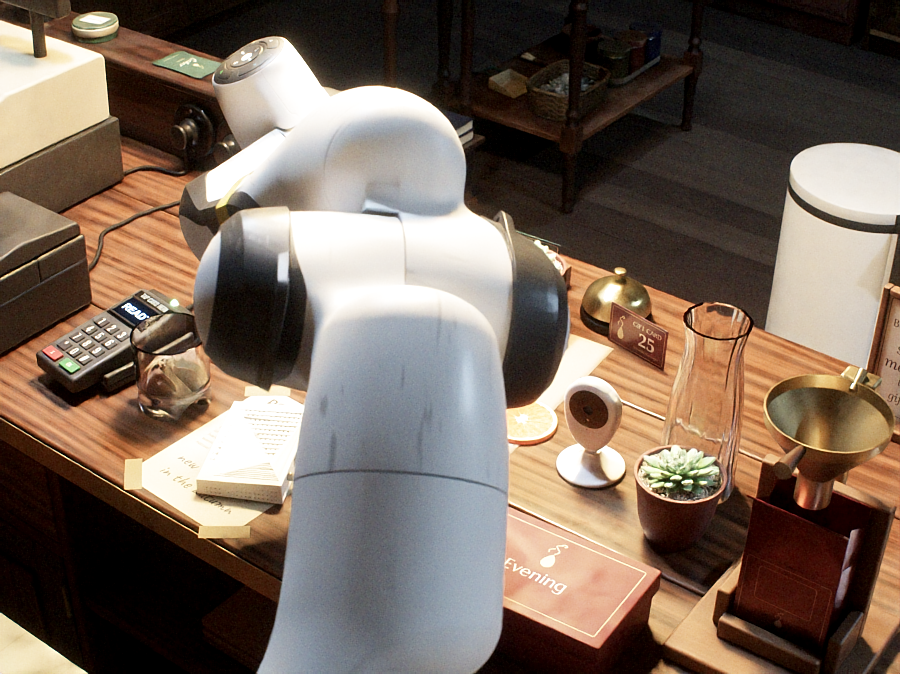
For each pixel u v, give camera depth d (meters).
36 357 1.616
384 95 0.896
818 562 1.215
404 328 0.731
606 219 3.881
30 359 1.661
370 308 0.742
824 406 1.208
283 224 0.819
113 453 1.523
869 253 2.765
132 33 2.156
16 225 1.671
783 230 2.908
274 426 1.535
